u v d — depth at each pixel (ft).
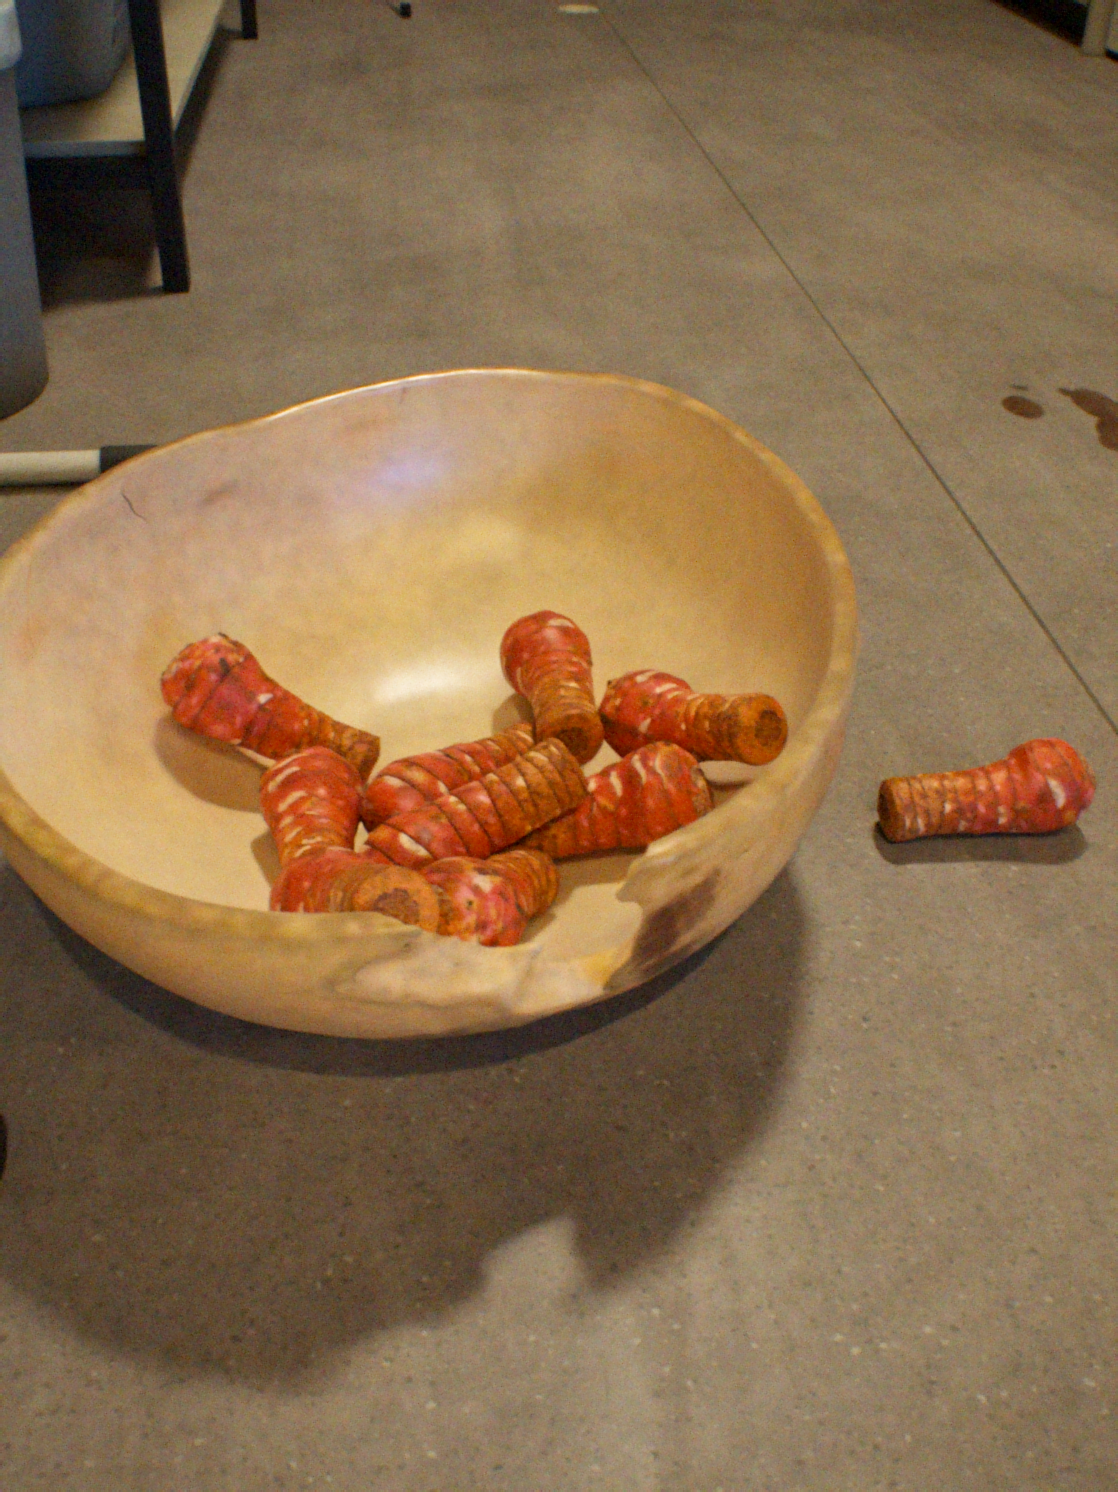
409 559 2.813
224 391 4.021
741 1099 2.084
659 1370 1.746
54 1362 1.730
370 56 7.518
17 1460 1.631
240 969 1.638
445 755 2.328
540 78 7.184
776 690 2.411
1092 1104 2.087
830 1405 1.713
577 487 2.835
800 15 8.769
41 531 2.236
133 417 3.874
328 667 2.687
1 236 3.623
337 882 1.811
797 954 2.321
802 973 2.288
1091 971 2.304
